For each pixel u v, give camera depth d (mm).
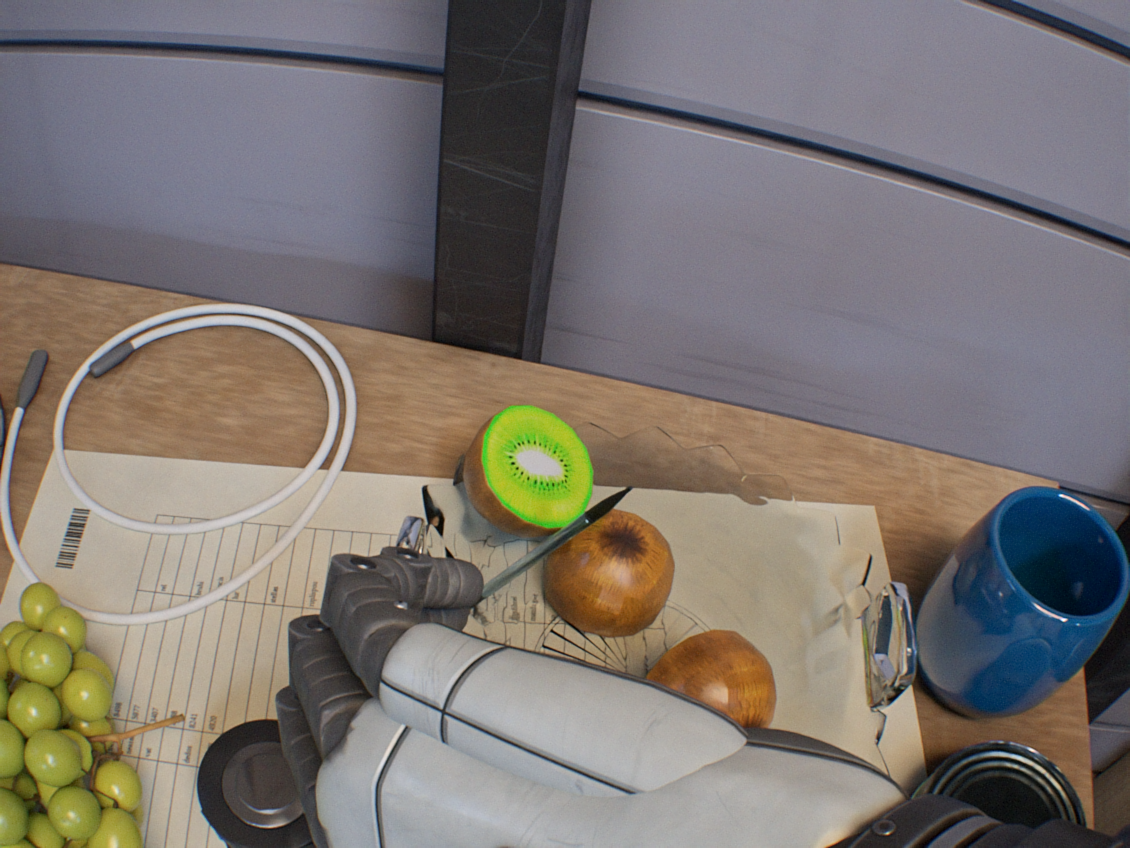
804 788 133
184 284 669
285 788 310
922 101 470
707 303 604
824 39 457
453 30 388
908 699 417
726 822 134
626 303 616
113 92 547
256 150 571
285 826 306
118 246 650
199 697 378
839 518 481
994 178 494
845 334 601
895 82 466
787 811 131
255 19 498
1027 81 444
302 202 597
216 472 454
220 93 541
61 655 304
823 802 131
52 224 642
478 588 232
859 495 492
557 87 413
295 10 492
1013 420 624
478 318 512
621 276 601
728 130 519
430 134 545
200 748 364
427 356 520
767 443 508
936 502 496
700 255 578
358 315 664
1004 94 454
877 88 471
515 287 492
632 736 145
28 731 287
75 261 668
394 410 493
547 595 418
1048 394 601
